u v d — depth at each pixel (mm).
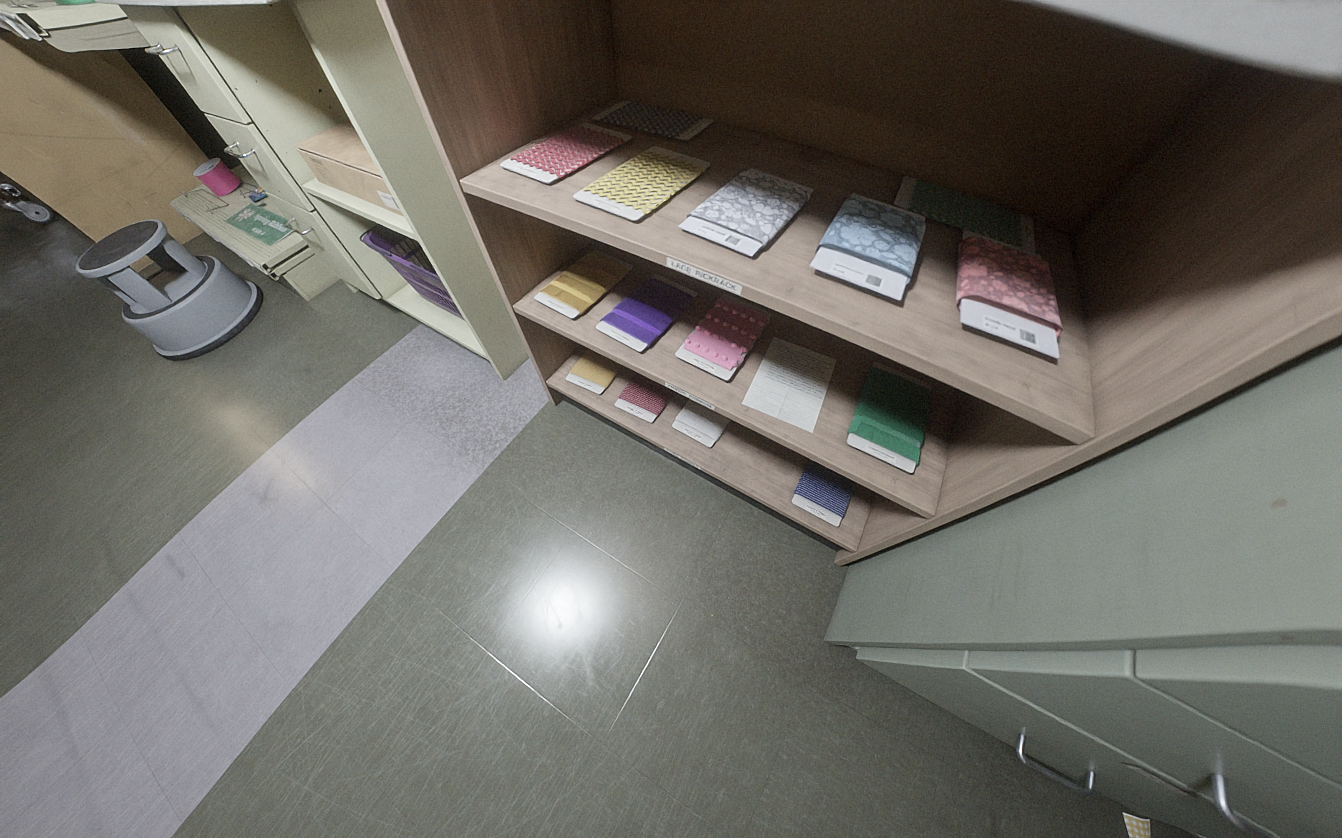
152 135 1264
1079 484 347
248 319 1221
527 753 654
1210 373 227
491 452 982
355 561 824
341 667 711
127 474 910
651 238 446
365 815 587
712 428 879
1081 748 401
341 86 475
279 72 677
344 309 1266
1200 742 249
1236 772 252
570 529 881
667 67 620
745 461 852
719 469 840
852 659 747
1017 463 404
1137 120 375
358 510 888
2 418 995
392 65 515
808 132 590
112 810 545
